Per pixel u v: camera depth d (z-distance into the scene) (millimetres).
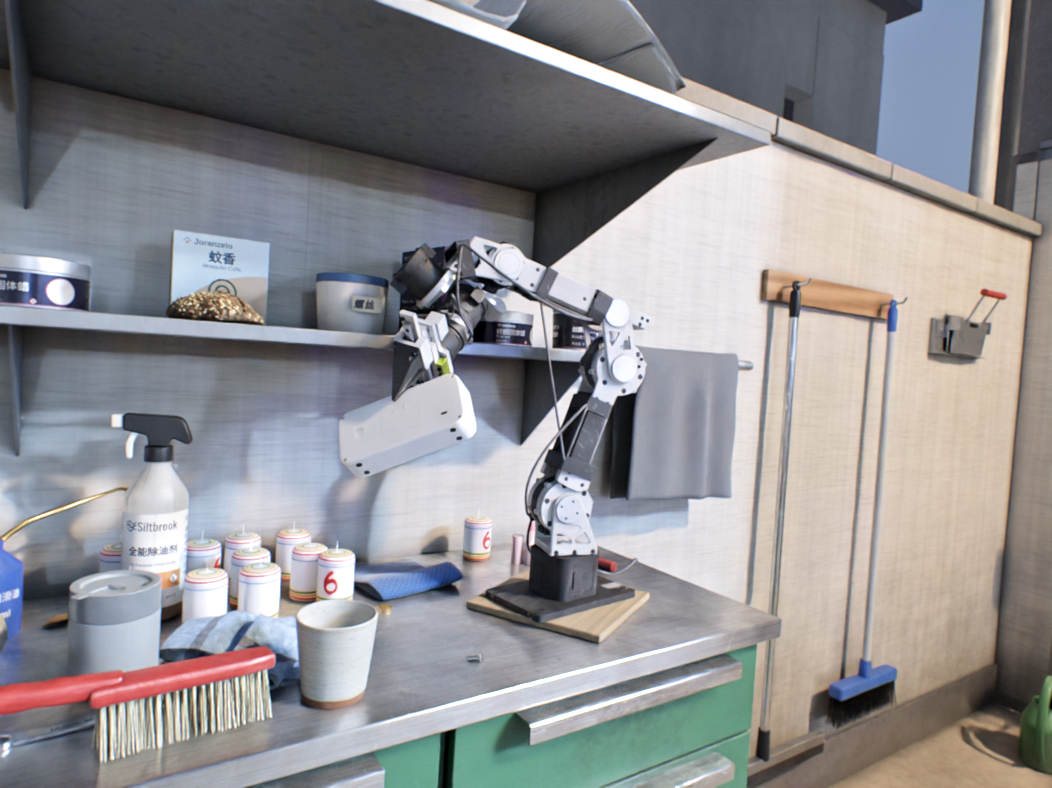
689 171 1620
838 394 2029
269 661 686
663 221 1584
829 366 1993
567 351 1152
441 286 930
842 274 1999
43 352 945
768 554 1891
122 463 1007
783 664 1965
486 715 755
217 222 1057
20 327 877
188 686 638
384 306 1016
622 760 906
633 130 983
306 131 1078
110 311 986
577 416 1039
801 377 1921
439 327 873
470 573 1178
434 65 805
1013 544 2734
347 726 672
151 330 806
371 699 728
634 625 984
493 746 787
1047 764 2270
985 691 2720
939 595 2473
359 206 1180
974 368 2506
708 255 1676
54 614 898
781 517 1800
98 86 939
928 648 2453
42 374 946
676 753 965
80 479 979
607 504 1546
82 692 591
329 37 750
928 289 2282
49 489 959
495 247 953
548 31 938
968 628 2624
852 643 2165
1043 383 2665
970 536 2580
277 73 857
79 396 972
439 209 1265
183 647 770
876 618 2237
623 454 1502
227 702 662
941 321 2313
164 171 1012
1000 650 2761
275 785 640
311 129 1066
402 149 1141
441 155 1161
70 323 761
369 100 929
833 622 2096
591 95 866
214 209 1053
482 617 979
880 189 2081
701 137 995
